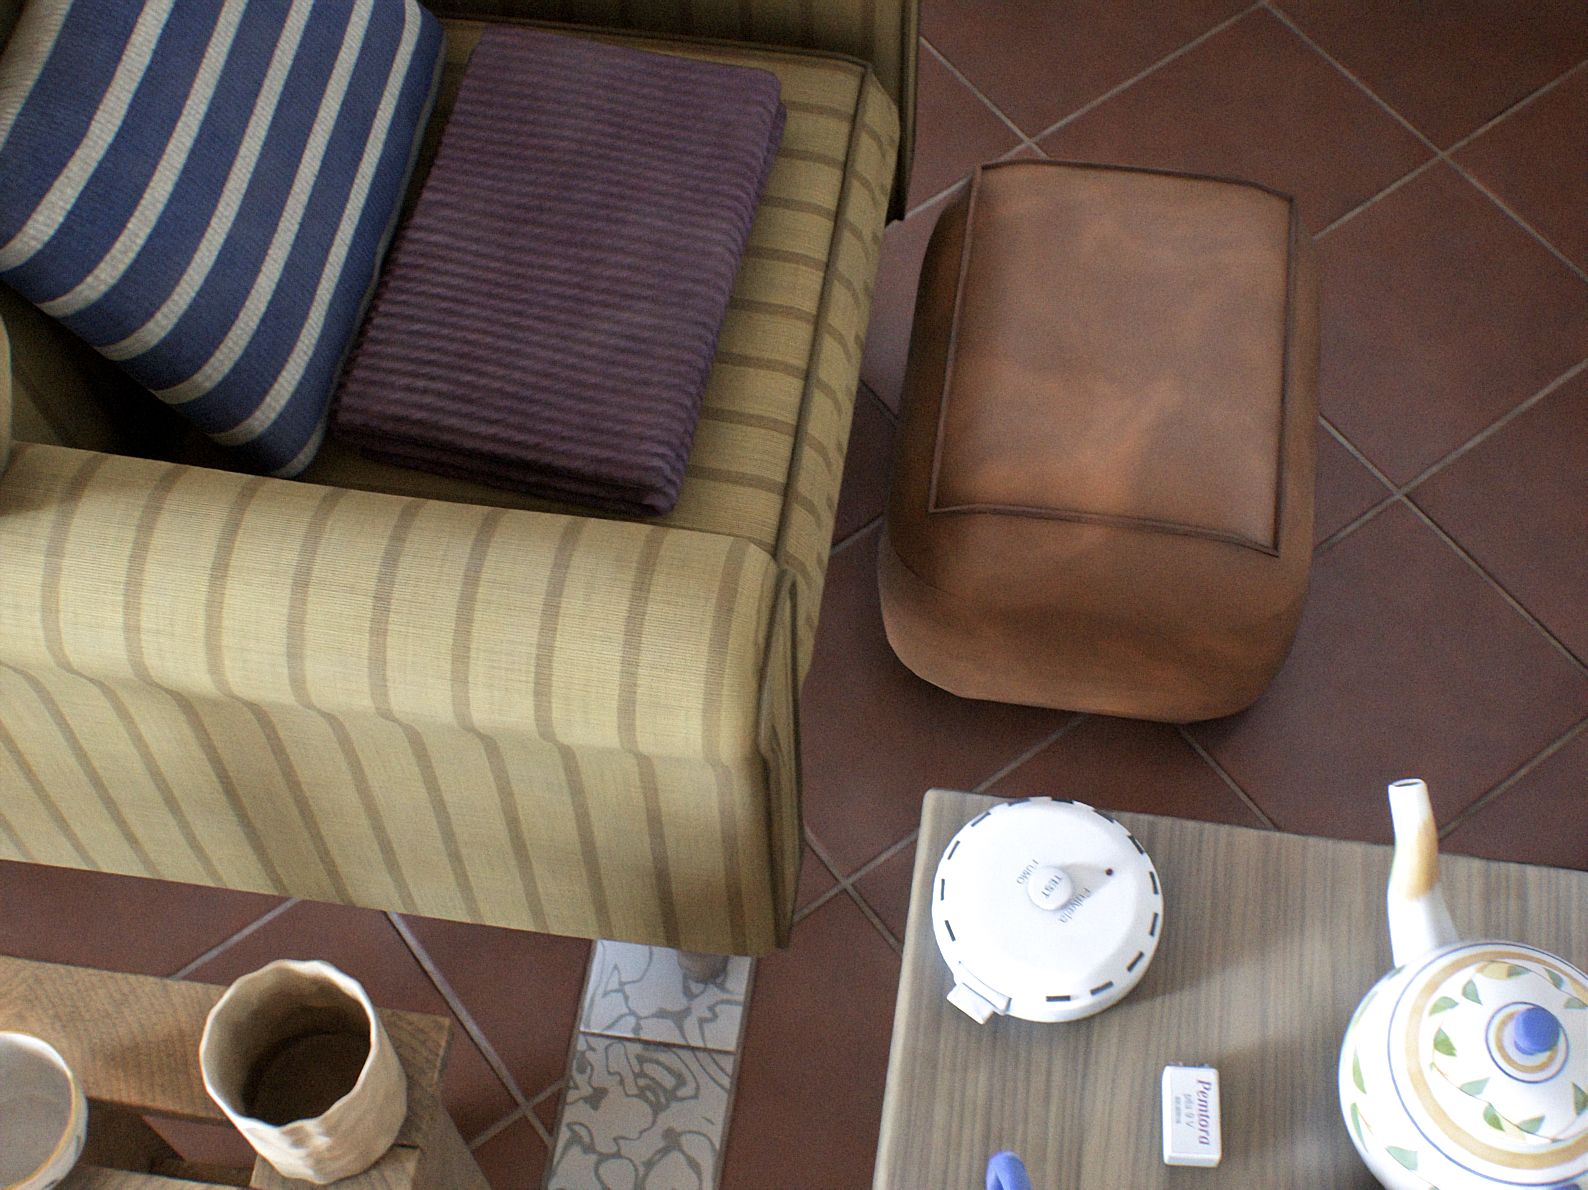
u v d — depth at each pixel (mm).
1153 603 1657
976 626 1709
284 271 1423
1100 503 1629
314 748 1373
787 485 1486
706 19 1707
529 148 1548
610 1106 1701
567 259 1497
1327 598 1910
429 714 1256
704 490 1476
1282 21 2244
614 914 1523
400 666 1235
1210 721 1854
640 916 1519
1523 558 1926
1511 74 2201
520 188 1531
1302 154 2155
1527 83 2195
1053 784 1828
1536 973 1031
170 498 1262
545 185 1530
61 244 1307
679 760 1299
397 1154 1240
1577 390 2012
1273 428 1662
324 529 1252
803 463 1503
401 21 1563
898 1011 1154
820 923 1771
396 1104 1221
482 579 1234
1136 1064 1135
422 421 1436
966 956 1136
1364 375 2025
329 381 1463
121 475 1275
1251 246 1737
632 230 1506
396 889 1541
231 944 1775
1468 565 1924
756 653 1229
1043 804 1171
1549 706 1854
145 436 1595
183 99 1373
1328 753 1837
